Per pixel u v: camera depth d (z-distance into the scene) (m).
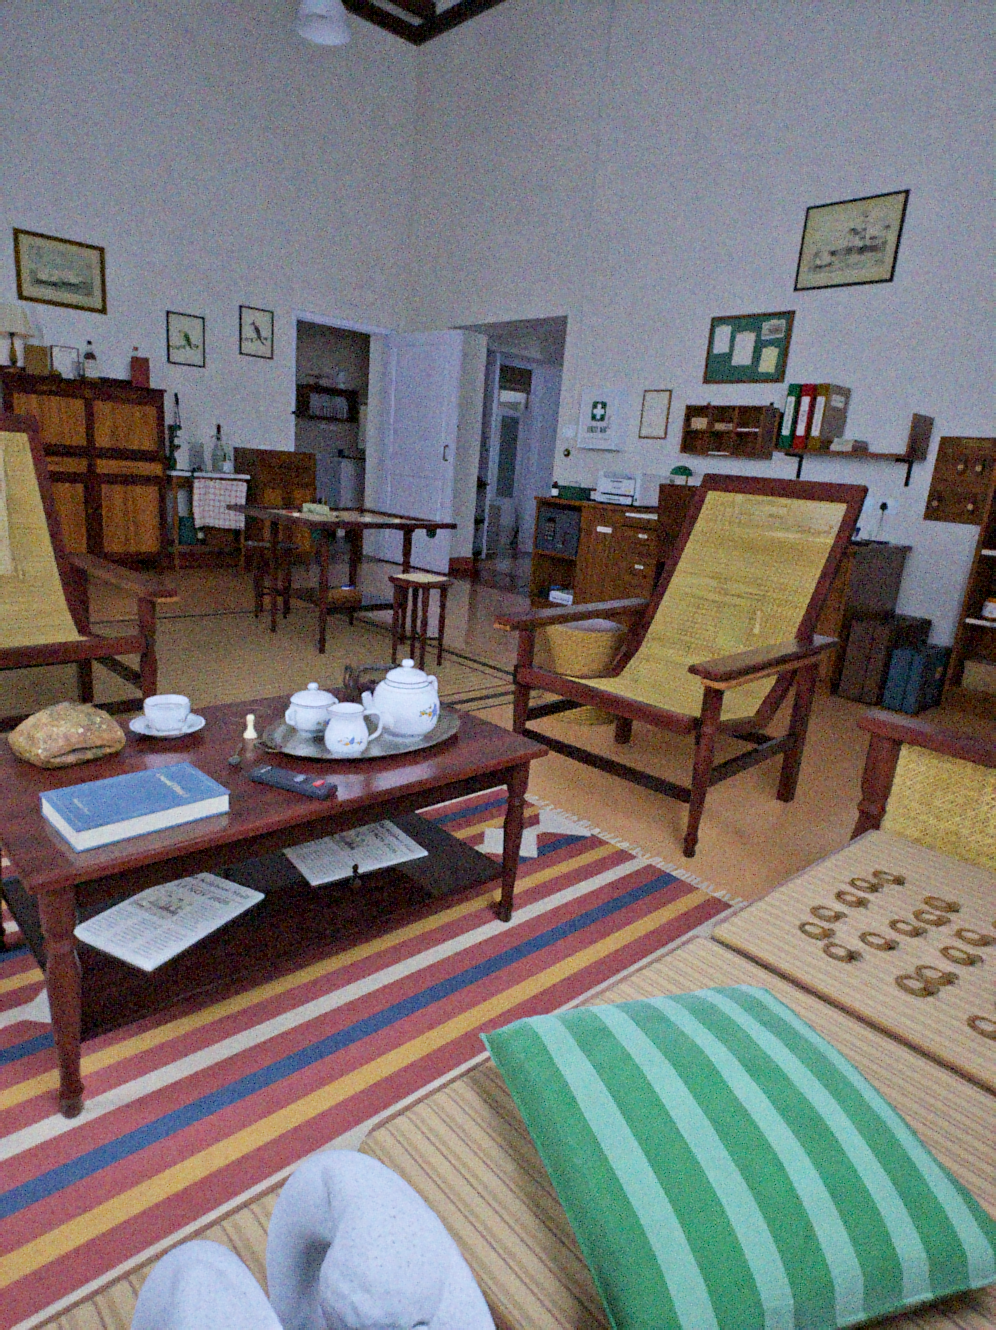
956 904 1.214
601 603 2.836
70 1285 0.973
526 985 1.601
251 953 1.406
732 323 4.878
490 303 6.421
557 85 5.674
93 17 5.180
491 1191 0.690
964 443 4.018
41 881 1.060
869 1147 0.635
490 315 6.437
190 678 3.439
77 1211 1.065
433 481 7.052
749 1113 0.644
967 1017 0.974
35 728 1.401
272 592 4.320
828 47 4.301
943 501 4.120
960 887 1.298
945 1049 0.916
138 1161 1.145
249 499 6.250
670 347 5.238
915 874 1.330
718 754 3.050
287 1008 1.480
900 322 4.194
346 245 6.713
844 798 2.719
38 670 3.377
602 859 2.143
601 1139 0.636
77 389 5.223
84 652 2.328
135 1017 1.237
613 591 4.961
